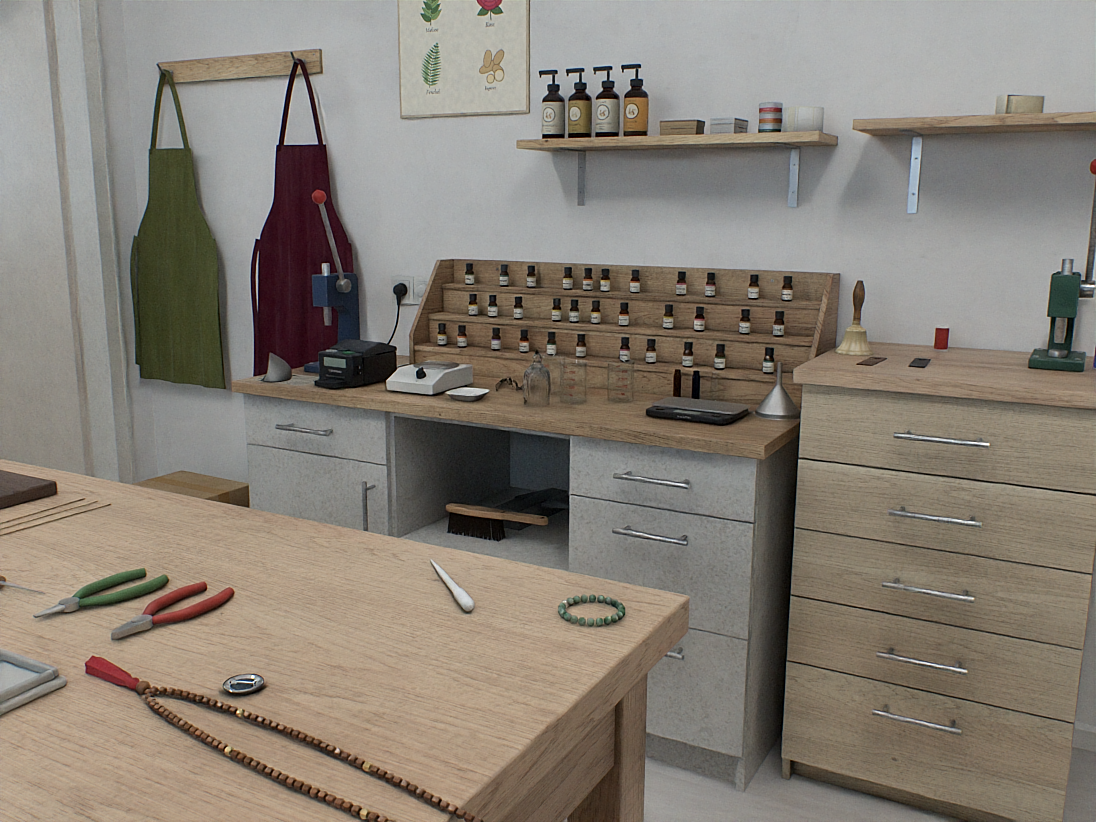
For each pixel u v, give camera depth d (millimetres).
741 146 2455
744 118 2489
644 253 2678
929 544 1963
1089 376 1939
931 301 2355
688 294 2615
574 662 852
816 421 2028
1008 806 1979
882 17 2298
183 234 3425
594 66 2653
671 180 2607
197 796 657
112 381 3535
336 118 3085
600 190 2707
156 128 3410
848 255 2427
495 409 2294
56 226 3522
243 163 3297
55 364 3658
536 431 2262
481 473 2835
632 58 2600
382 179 3043
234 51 3232
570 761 881
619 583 1030
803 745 2166
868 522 2013
